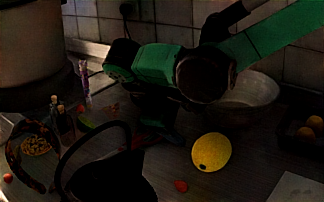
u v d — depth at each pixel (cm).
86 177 44.7
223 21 31.2
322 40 69.0
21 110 83.7
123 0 104.0
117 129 75.5
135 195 42.7
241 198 52.1
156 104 37.8
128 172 45.7
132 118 79.9
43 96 85.4
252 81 82.9
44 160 64.8
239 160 62.0
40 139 70.0
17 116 84.6
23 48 78.1
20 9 73.1
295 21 24.6
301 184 51.3
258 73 81.1
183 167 61.4
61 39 90.1
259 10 77.2
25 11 74.2
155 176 59.4
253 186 54.6
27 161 64.4
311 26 24.1
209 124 75.3
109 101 89.2
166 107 39.9
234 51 28.8
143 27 105.7
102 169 43.0
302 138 61.4
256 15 78.4
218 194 53.7
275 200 48.7
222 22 31.1
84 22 124.9
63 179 59.1
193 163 62.3
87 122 74.3
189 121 77.1
